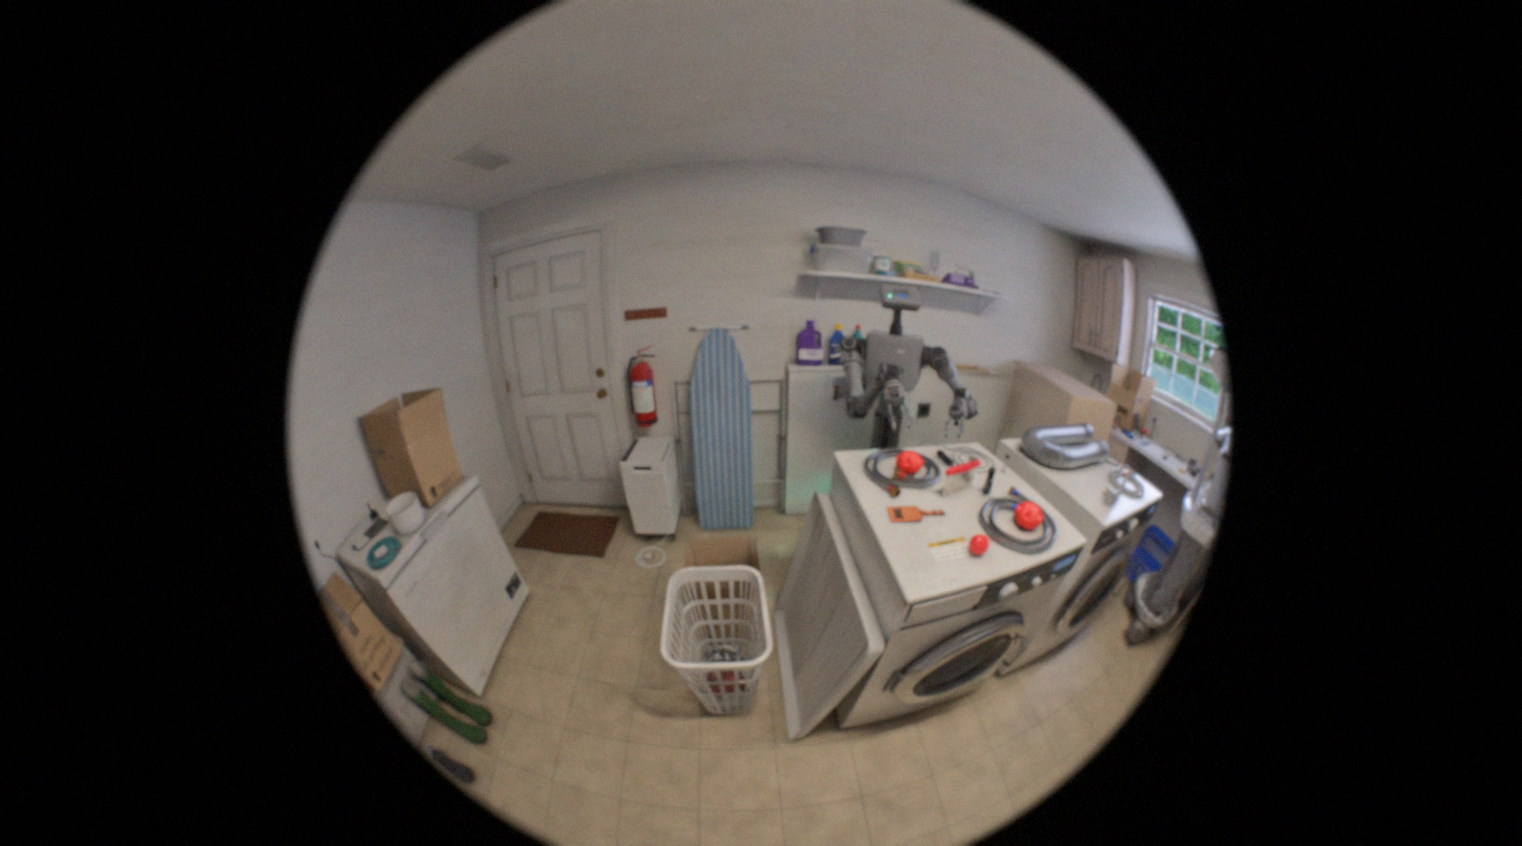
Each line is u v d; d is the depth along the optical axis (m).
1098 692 0.686
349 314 0.702
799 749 0.950
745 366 2.234
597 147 1.255
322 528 0.502
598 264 1.914
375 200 0.610
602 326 2.069
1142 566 1.146
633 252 1.908
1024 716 0.813
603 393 2.189
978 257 1.994
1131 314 1.542
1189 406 1.052
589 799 0.602
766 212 1.869
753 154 1.628
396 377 1.146
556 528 2.258
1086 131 0.471
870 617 0.805
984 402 2.308
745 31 0.510
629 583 1.851
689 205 1.822
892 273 1.795
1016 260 1.991
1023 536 0.764
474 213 1.571
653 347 2.148
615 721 1.015
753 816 0.645
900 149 1.351
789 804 0.697
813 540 1.464
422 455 0.988
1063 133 0.588
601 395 2.182
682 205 1.818
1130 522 0.739
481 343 1.982
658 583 1.873
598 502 2.563
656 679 1.268
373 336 0.920
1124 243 1.326
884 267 1.858
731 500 2.331
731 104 1.012
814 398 2.225
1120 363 1.704
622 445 2.378
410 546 0.789
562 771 0.694
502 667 1.110
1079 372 2.375
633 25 0.406
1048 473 1.059
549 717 0.940
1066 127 0.535
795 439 2.325
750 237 1.926
